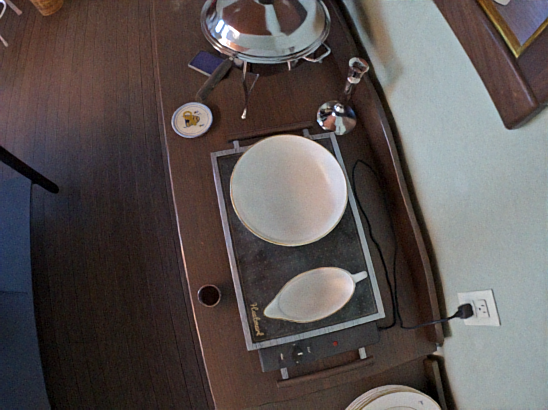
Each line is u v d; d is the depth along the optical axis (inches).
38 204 66.54
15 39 81.72
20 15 85.14
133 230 65.69
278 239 26.07
